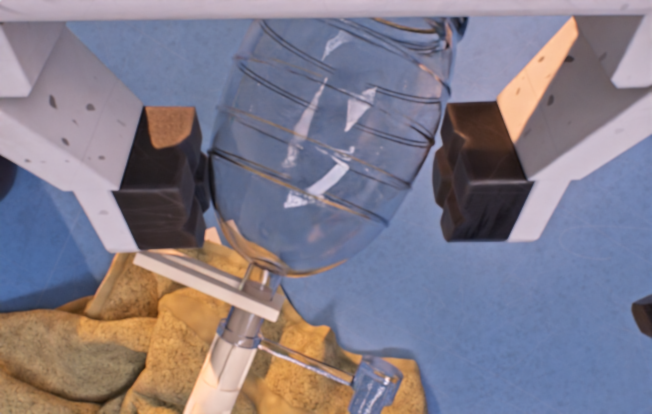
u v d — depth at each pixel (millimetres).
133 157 75
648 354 327
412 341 330
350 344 331
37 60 57
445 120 85
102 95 74
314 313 330
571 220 321
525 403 331
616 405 330
